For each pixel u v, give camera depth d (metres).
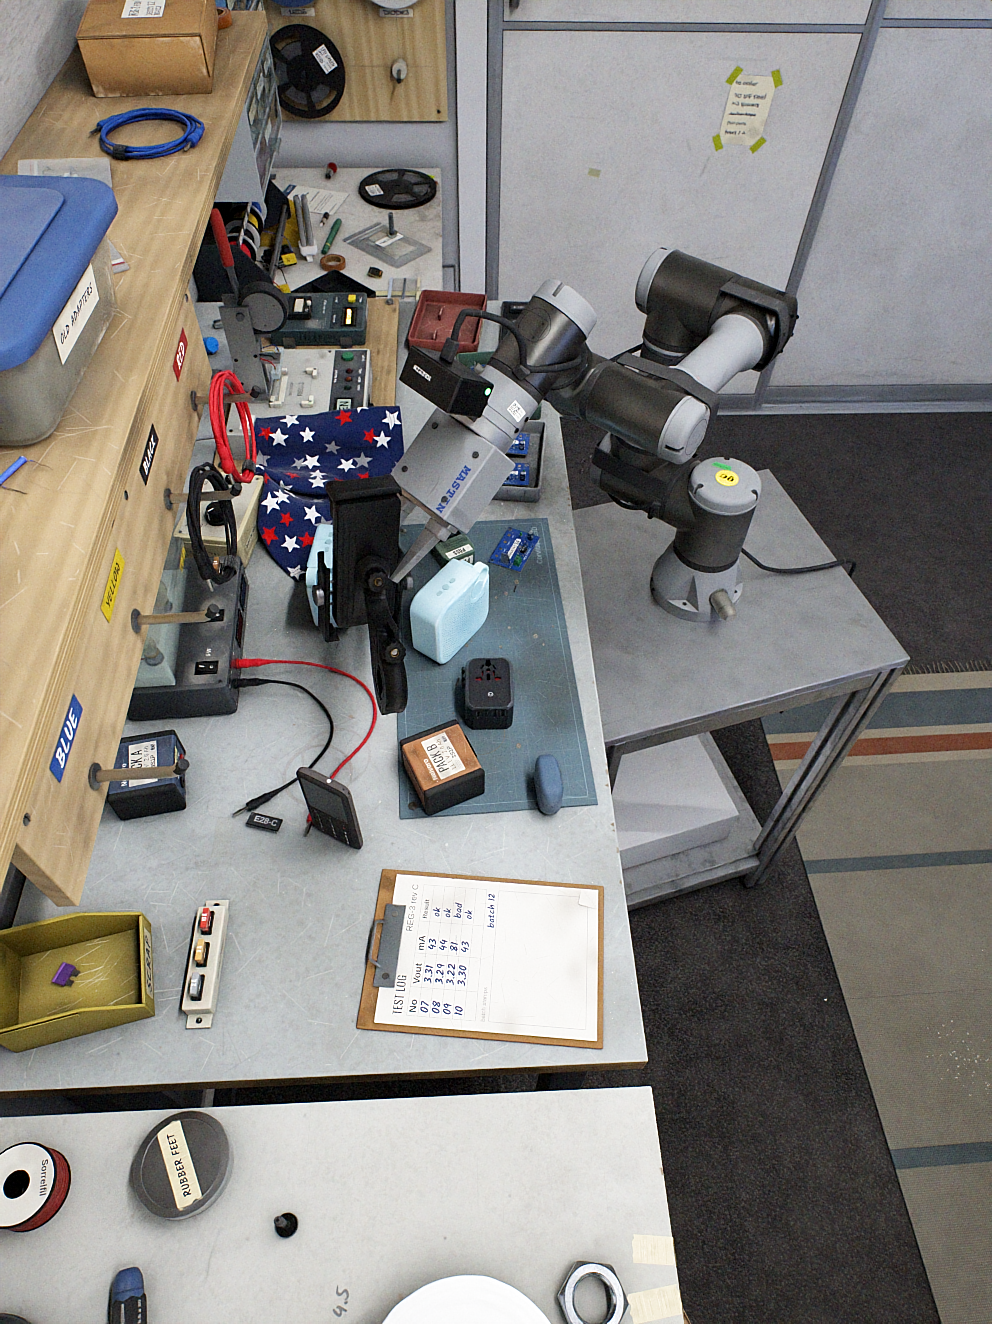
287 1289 0.679
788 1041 1.633
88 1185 0.718
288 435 1.196
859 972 1.709
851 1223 1.462
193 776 0.948
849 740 1.349
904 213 2.327
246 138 1.380
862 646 1.197
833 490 2.554
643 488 1.131
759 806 1.927
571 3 1.886
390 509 0.792
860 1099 1.576
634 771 1.686
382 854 0.898
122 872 0.880
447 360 0.753
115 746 0.621
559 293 0.787
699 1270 1.418
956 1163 1.515
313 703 1.008
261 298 1.134
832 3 1.909
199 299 1.579
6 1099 0.866
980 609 2.289
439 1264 0.691
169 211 0.842
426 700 1.011
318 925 0.852
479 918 0.855
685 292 0.961
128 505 0.657
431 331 1.457
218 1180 0.700
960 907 1.794
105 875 0.878
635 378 0.849
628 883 1.655
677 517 1.124
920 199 2.300
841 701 1.301
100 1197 0.713
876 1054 1.619
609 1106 0.762
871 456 2.650
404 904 0.862
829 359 2.679
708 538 1.116
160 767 0.582
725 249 2.344
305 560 1.137
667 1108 1.560
